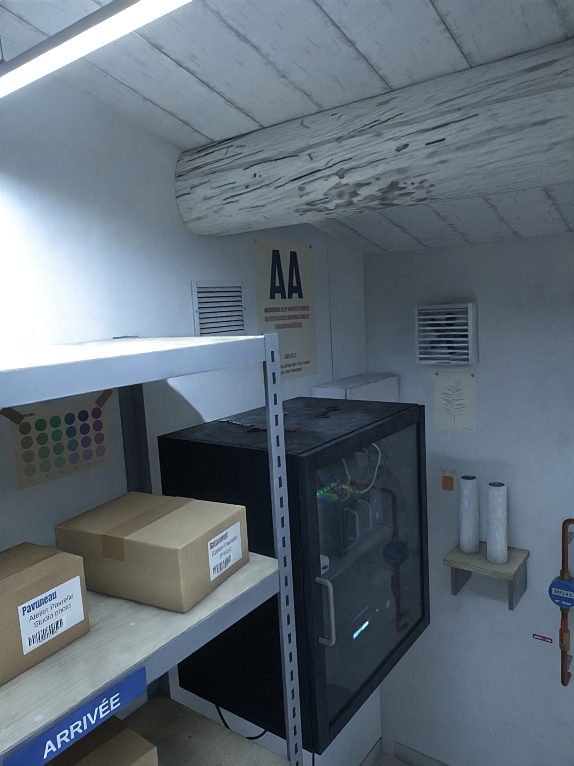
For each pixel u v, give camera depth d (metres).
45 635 0.809
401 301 2.044
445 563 1.865
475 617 2.045
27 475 1.093
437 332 1.947
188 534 0.949
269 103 1.143
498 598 1.985
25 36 0.999
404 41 0.925
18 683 0.761
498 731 2.053
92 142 1.184
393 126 1.037
